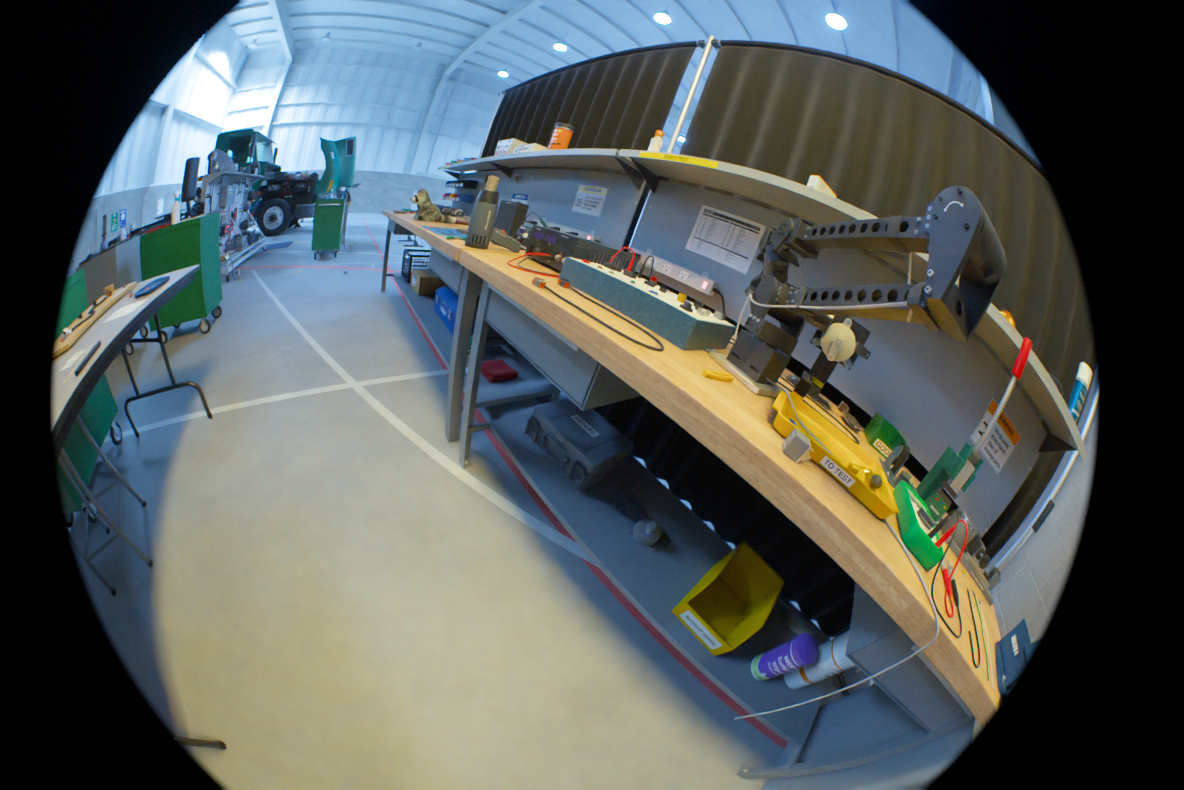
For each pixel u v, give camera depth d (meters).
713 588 0.805
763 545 1.049
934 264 0.109
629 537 0.921
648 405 1.417
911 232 0.144
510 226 1.271
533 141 1.723
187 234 0.552
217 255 0.991
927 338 0.423
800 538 0.940
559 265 0.776
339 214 2.823
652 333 0.527
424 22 3.888
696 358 0.489
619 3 3.187
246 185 1.987
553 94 1.475
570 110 1.403
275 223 3.912
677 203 0.945
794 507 0.259
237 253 1.908
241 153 2.475
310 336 1.549
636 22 4.057
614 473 1.167
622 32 4.735
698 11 2.663
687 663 0.719
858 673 0.576
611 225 1.193
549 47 6.594
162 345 0.381
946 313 0.112
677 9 2.863
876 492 0.288
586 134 1.346
